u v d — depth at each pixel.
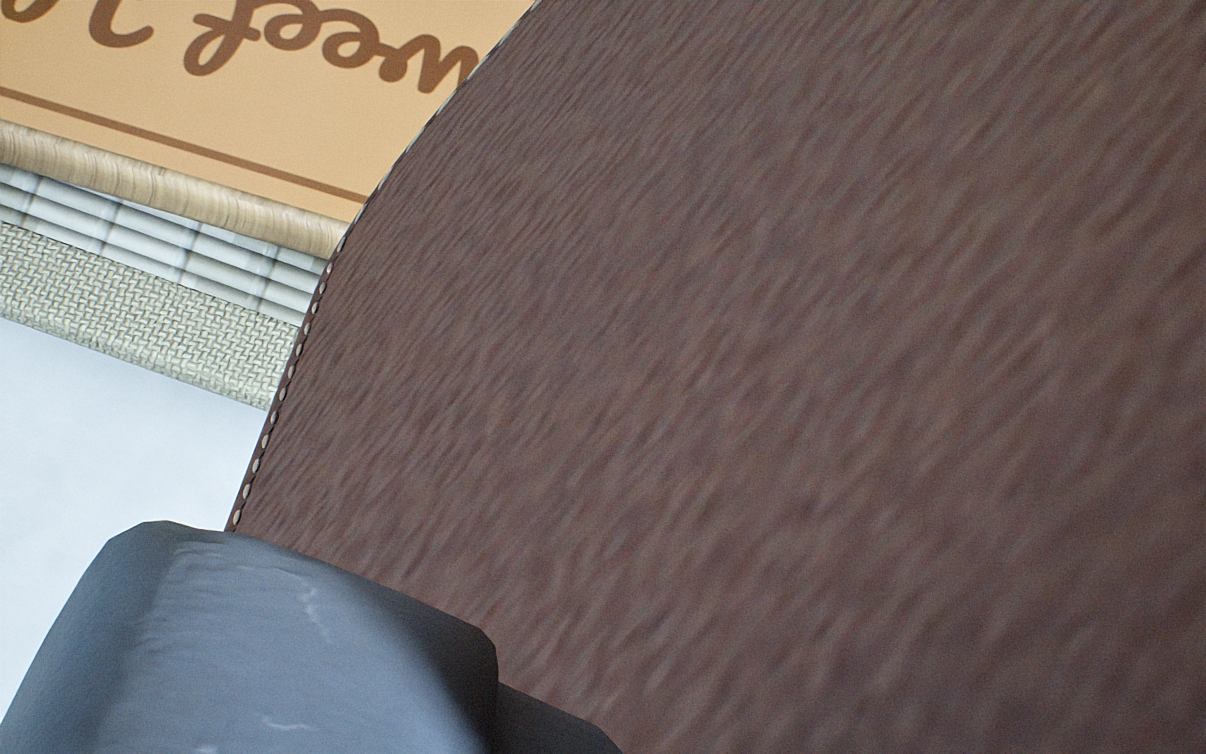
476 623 0.111
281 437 0.164
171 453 0.490
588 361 0.122
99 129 0.493
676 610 0.094
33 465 0.483
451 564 0.119
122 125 0.494
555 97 0.164
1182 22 0.092
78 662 0.063
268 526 0.152
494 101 0.179
